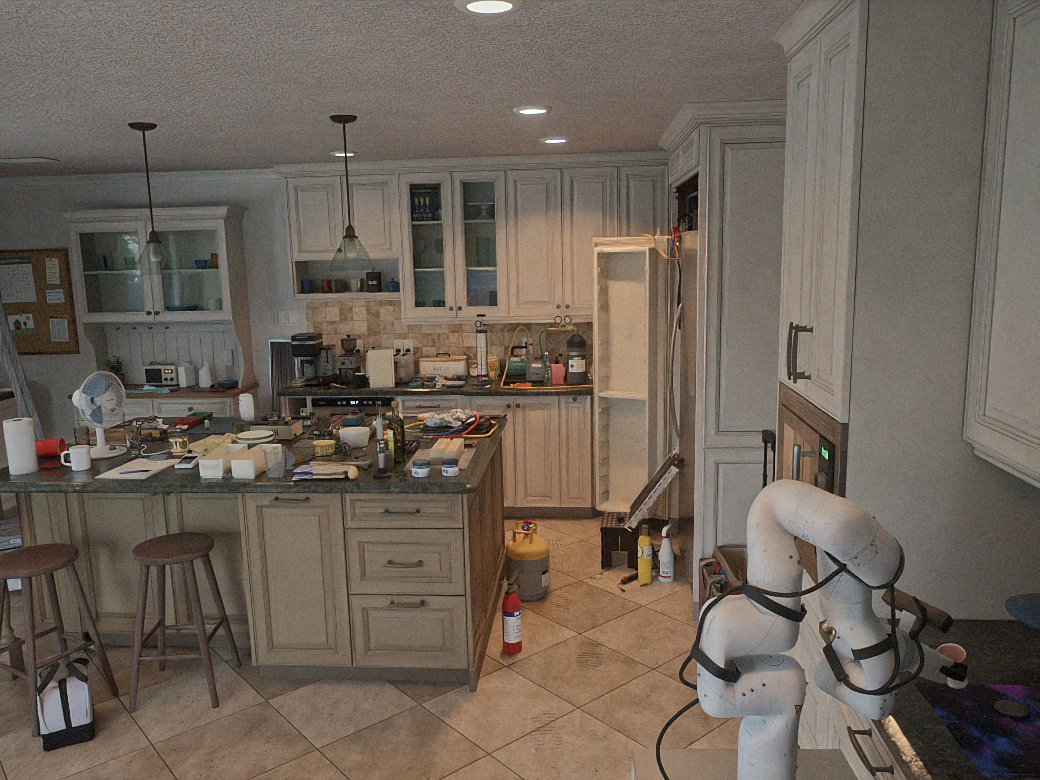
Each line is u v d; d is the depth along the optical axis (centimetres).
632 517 461.9
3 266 629.1
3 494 576.1
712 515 396.3
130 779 293.9
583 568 476.5
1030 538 196.9
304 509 339.5
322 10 209.1
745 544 397.6
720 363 384.4
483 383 560.7
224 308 590.8
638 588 447.0
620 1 207.4
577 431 546.8
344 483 334.2
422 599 341.4
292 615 347.2
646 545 447.8
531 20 222.8
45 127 385.2
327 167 564.4
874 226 187.3
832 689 142.4
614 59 271.9
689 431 416.9
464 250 565.3
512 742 310.8
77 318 632.7
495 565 429.5
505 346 608.5
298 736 317.6
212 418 471.3
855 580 134.4
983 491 195.8
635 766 158.8
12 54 246.6
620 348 521.3
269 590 347.2
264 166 580.3
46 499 376.7
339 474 340.7
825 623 202.9
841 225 193.5
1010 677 174.8
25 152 473.7
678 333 506.3
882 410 194.4
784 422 251.1
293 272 584.4
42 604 386.9
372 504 336.4
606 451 537.2
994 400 178.7
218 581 376.9
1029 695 167.6
